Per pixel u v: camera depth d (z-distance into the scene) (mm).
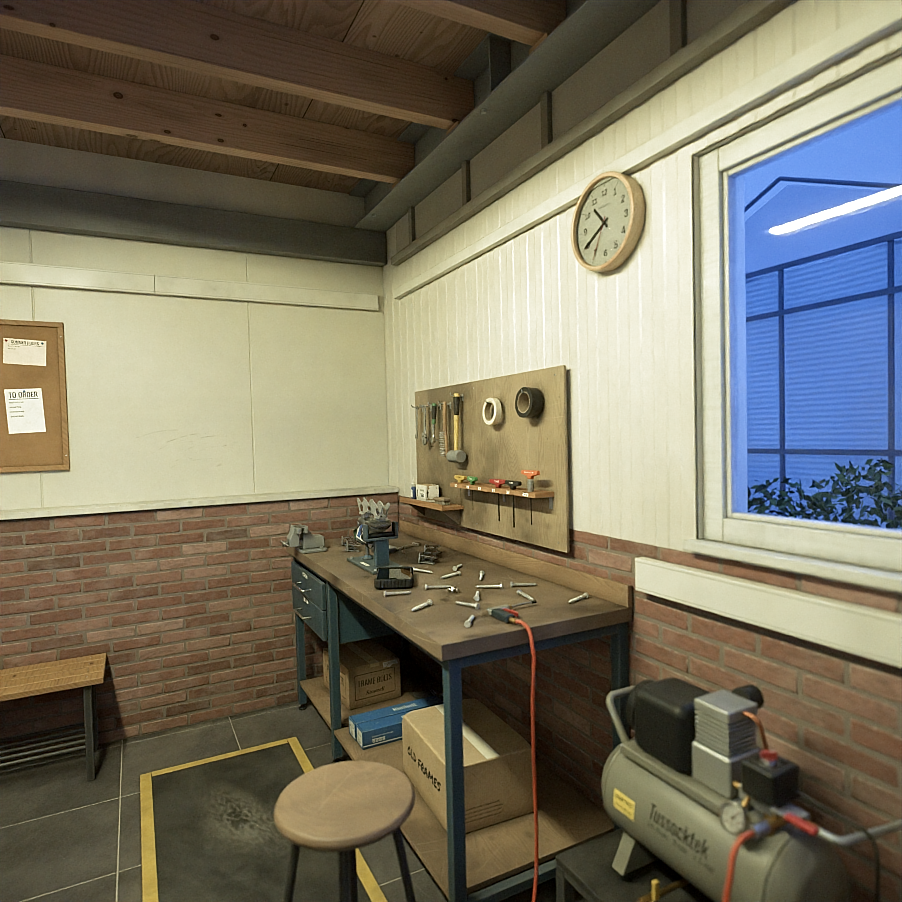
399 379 3608
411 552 2980
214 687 3238
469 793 2011
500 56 2262
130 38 1952
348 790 1479
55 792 2601
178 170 3259
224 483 3383
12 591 2829
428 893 1973
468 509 2849
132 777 2702
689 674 1782
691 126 1658
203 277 3317
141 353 3187
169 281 3209
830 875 1207
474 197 2673
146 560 3082
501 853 1916
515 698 2615
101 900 1979
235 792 2557
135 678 3065
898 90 1283
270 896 1970
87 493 3086
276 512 3371
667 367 1811
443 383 3110
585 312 2126
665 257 1802
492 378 2617
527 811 2106
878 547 1340
